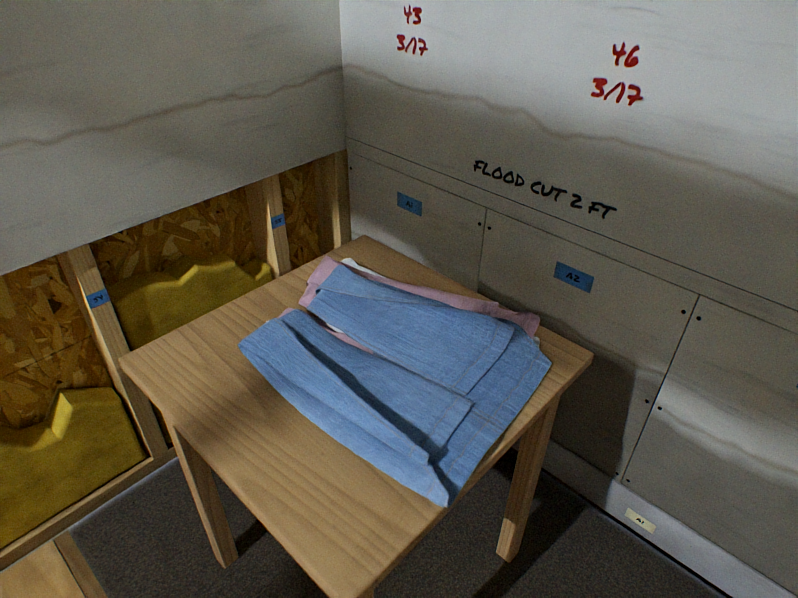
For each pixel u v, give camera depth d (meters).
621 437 1.084
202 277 1.172
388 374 0.719
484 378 0.729
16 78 0.769
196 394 0.715
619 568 1.088
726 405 0.896
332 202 1.377
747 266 0.779
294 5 1.034
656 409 0.996
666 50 0.732
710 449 0.953
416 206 1.206
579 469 1.186
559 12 0.808
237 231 1.285
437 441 0.636
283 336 0.742
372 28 1.073
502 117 0.955
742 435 0.899
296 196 1.372
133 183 0.953
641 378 0.989
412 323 0.808
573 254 0.975
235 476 0.617
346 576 0.529
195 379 0.737
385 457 0.627
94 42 0.820
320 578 0.528
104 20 0.818
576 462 1.187
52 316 1.051
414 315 0.817
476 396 0.703
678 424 0.977
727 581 1.034
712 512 1.009
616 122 0.820
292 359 0.710
